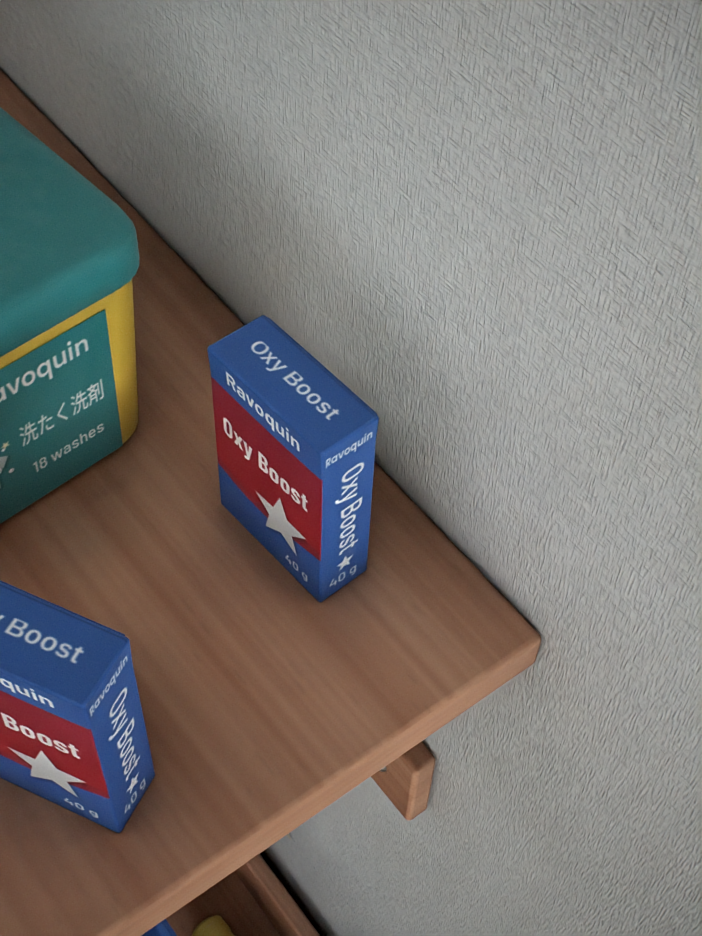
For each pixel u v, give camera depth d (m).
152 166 0.582
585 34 0.322
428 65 0.380
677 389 0.359
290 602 0.493
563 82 0.337
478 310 0.421
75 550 0.503
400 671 0.477
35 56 0.635
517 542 0.474
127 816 0.436
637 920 0.546
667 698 0.441
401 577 0.501
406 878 0.787
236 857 0.441
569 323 0.384
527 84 0.349
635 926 0.550
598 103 0.330
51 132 0.649
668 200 0.326
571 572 0.453
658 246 0.337
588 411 0.398
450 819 0.674
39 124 0.653
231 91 0.487
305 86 0.442
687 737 0.442
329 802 0.462
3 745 0.417
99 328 0.468
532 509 0.454
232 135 0.504
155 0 0.502
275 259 0.525
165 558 0.502
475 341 0.432
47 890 0.424
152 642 0.480
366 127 0.423
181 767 0.451
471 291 0.419
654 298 0.348
